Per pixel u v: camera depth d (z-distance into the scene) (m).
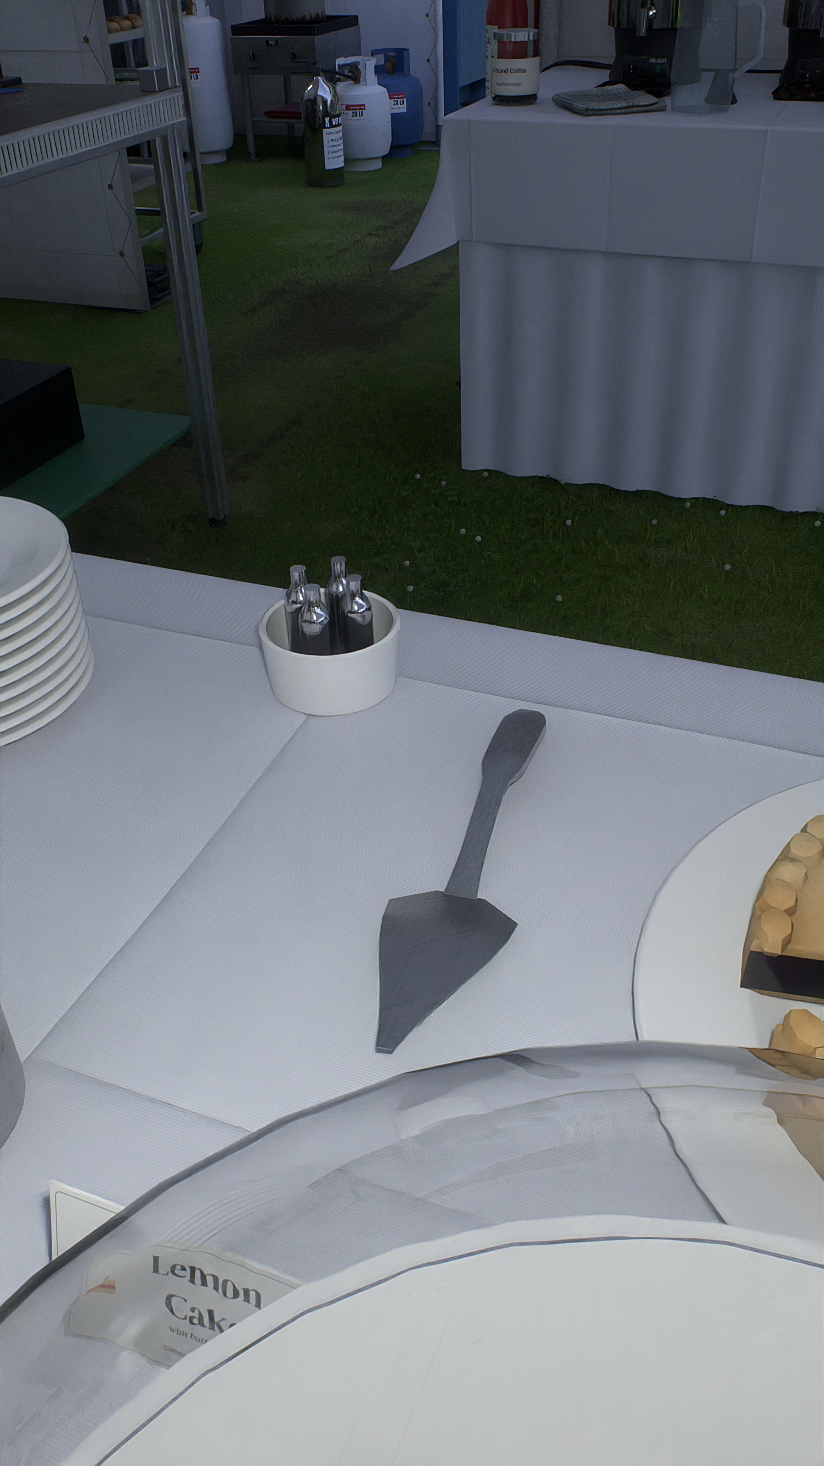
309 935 0.526
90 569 0.818
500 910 0.535
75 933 0.532
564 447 2.659
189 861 0.569
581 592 2.324
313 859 0.567
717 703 0.663
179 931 0.531
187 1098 0.457
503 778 0.584
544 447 2.694
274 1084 0.461
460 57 6.137
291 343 3.644
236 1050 0.476
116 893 0.552
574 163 2.308
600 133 2.261
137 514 2.663
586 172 2.309
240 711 0.671
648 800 0.596
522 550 2.458
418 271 4.246
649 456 2.612
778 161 2.174
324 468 2.847
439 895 0.542
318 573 2.398
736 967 0.481
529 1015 0.486
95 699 0.686
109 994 0.502
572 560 2.433
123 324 3.860
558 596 2.246
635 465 2.622
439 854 0.567
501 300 2.540
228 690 0.689
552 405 2.630
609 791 0.602
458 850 0.569
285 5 5.692
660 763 0.620
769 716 0.651
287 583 2.391
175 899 0.548
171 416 2.522
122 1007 0.496
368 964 0.511
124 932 0.531
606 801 0.596
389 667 0.664
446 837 0.577
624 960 0.509
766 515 2.575
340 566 0.662
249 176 5.783
